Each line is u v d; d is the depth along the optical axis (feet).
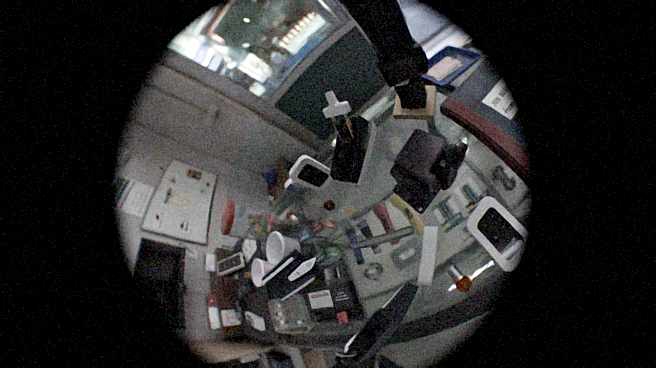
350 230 1.754
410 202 0.642
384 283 1.982
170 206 2.439
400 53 0.414
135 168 1.919
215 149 4.326
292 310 1.013
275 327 0.996
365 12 0.266
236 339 1.625
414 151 0.521
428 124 1.433
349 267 2.506
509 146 0.334
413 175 0.521
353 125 0.917
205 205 3.313
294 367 1.103
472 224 0.436
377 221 2.449
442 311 0.426
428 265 0.333
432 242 0.349
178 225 2.407
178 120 2.982
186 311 1.505
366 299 2.054
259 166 5.595
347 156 0.929
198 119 3.312
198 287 2.024
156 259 1.333
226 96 3.490
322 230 1.864
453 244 1.487
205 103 3.078
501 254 0.298
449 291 1.986
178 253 1.731
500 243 0.316
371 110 1.149
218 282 1.838
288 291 0.909
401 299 0.410
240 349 1.161
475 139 1.456
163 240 1.952
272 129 4.616
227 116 3.689
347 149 0.934
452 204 1.126
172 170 2.883
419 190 0.560
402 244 2.028
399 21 0.278
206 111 3.237
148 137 2.489
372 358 0.172
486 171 1.347
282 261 0.940
